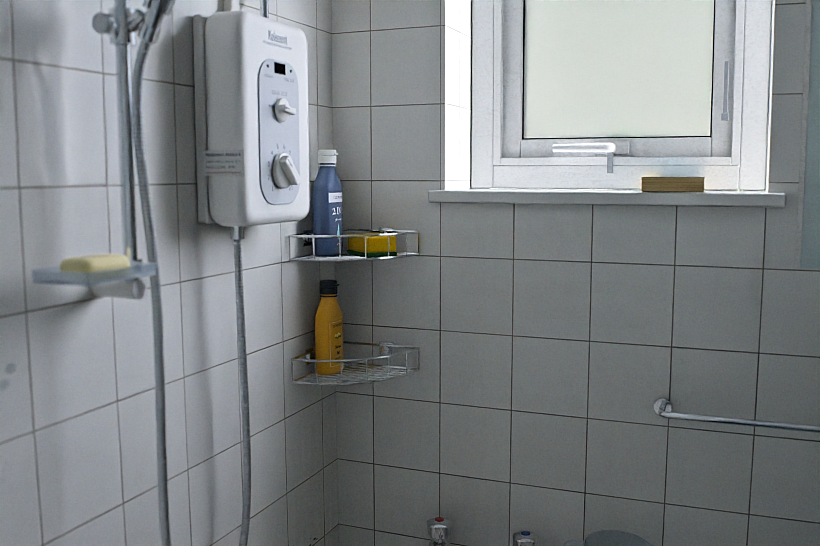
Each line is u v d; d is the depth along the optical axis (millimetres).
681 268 1499
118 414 1165
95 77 1094
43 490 1039
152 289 1095
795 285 1429
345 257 1622
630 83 1687
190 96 1285
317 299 1702
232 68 1252
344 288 1764
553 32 1734
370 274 1737
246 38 1257
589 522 1618
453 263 1664
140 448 1211
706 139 1630
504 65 1766
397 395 1745
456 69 1685
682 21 1635
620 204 1510
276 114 1338
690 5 1626
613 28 1687
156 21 1024
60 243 1051
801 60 1385
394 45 1659
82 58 1070
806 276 1421
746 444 1490
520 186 1763
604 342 1568
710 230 1473
